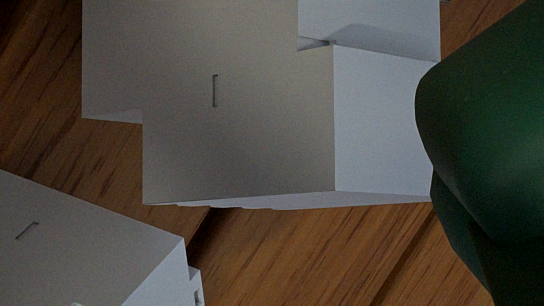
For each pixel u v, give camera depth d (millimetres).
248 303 322
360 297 353
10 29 236
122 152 267
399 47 201
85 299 204
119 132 264
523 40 71
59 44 242
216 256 305
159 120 208
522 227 68
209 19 200
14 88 241
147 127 211
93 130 259
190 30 204
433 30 208
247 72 192
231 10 196
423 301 376
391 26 200
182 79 204
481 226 70
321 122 180
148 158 210
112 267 210
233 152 194
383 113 186
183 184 202
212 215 304
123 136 265
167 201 205
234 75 195
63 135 255
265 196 190
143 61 213
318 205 219
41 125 250
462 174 69
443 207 76
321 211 322
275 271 322
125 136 266
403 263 364
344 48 180
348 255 339
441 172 73
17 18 236
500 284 67
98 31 223
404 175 188
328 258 334
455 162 69
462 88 72
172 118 206
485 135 68
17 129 247
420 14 206
